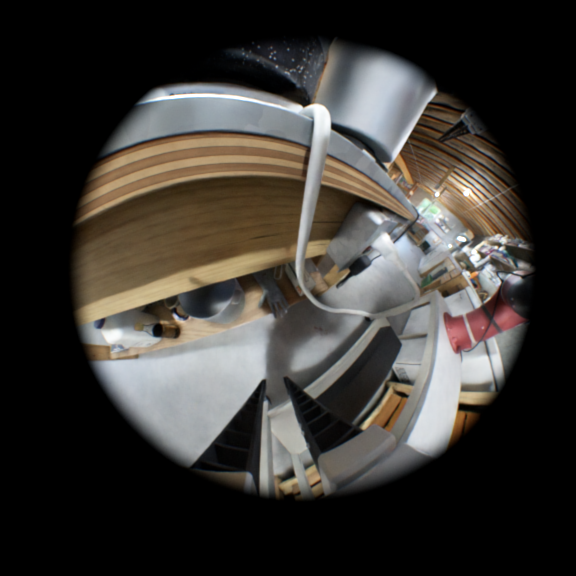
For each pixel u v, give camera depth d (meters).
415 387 0.122
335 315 0.858
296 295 0.649
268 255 0.134
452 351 0.162
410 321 0.914
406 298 1.259
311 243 0.158
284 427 0.222
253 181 0.057
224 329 0.428
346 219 0.138
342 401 0.281
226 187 0.052
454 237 2.361
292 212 0.096
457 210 1.657
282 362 0.566
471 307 0.321
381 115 0.082
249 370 0.482
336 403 0.274
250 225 0.086
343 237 0.153
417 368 0.417
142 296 0.059
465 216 1.419
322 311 0.852
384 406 0.369
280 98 0.055
